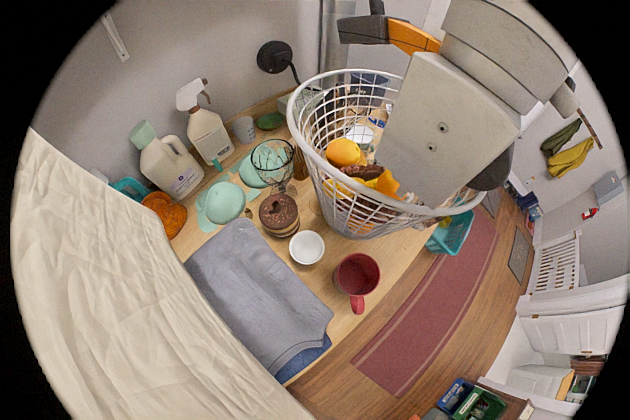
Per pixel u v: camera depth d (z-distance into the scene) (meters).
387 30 0.064
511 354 1.026
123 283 0.076
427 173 0.100
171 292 0.129
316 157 0.161
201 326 0.132
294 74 0.422
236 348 0.152
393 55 0.426
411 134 0.089
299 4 0.246
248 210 0.437
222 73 0.334
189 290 0.163
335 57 0.447
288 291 0.318
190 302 0.147
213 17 0.168
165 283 0.129
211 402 0.067
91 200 0.072
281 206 0.378
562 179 0.909
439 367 1.064
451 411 0.873
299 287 0.325
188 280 0.177
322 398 0.995
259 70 0.404
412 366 1.076
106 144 0.204
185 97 0.271
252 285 0.339
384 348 1.129
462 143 0.067
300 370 0.314
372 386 1.032
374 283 0.333
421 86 0.062
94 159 0.192
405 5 0.219
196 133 0.364
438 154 0.084
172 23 0.116
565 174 0.833
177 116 0.337
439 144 0.079
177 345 0.087
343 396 1.003
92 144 0.165
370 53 0.474
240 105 0.471
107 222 0.088
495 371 0.985
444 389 0.986
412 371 1.060
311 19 0.317
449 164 0.082
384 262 0.426
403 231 0.453
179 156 0.383
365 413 0.946
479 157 0.064
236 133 0.537
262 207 0.376
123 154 0.268
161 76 0.213
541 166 1.150
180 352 0.084
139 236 0.132
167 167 0.345
